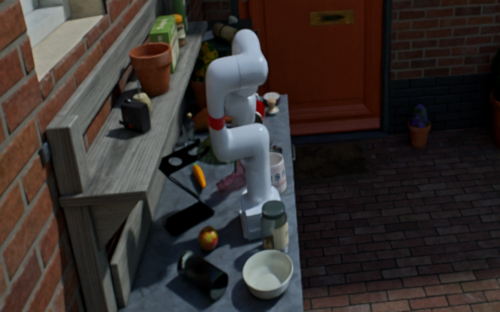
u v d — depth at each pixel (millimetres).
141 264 1436
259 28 3660
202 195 1715
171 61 1688
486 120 3993
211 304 1300
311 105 3909
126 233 1351
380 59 3823
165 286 1360
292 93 3853
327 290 2586
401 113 3899
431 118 3939
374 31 3743
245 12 3598
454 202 3185
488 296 2514
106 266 1231
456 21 3687
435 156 3658
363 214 3108
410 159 3633
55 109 1124
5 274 898
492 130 3961
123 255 1304
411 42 3710
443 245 2847
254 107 1588
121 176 1170
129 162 1222
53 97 1118
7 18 943
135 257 1404
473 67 3826
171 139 1932
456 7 3652
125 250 1322
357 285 2606
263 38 3689
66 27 1412
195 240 1517
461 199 3205
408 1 3599
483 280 2608
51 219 1084
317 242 2900
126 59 1587
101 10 1510
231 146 1428
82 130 1210
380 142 3859
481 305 2468
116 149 1278
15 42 973
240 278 1376
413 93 3850
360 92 3913
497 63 3534
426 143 3822
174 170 1473
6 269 902
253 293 1291
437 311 2446
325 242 2898
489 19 3708
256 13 3610
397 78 3795
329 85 3861
